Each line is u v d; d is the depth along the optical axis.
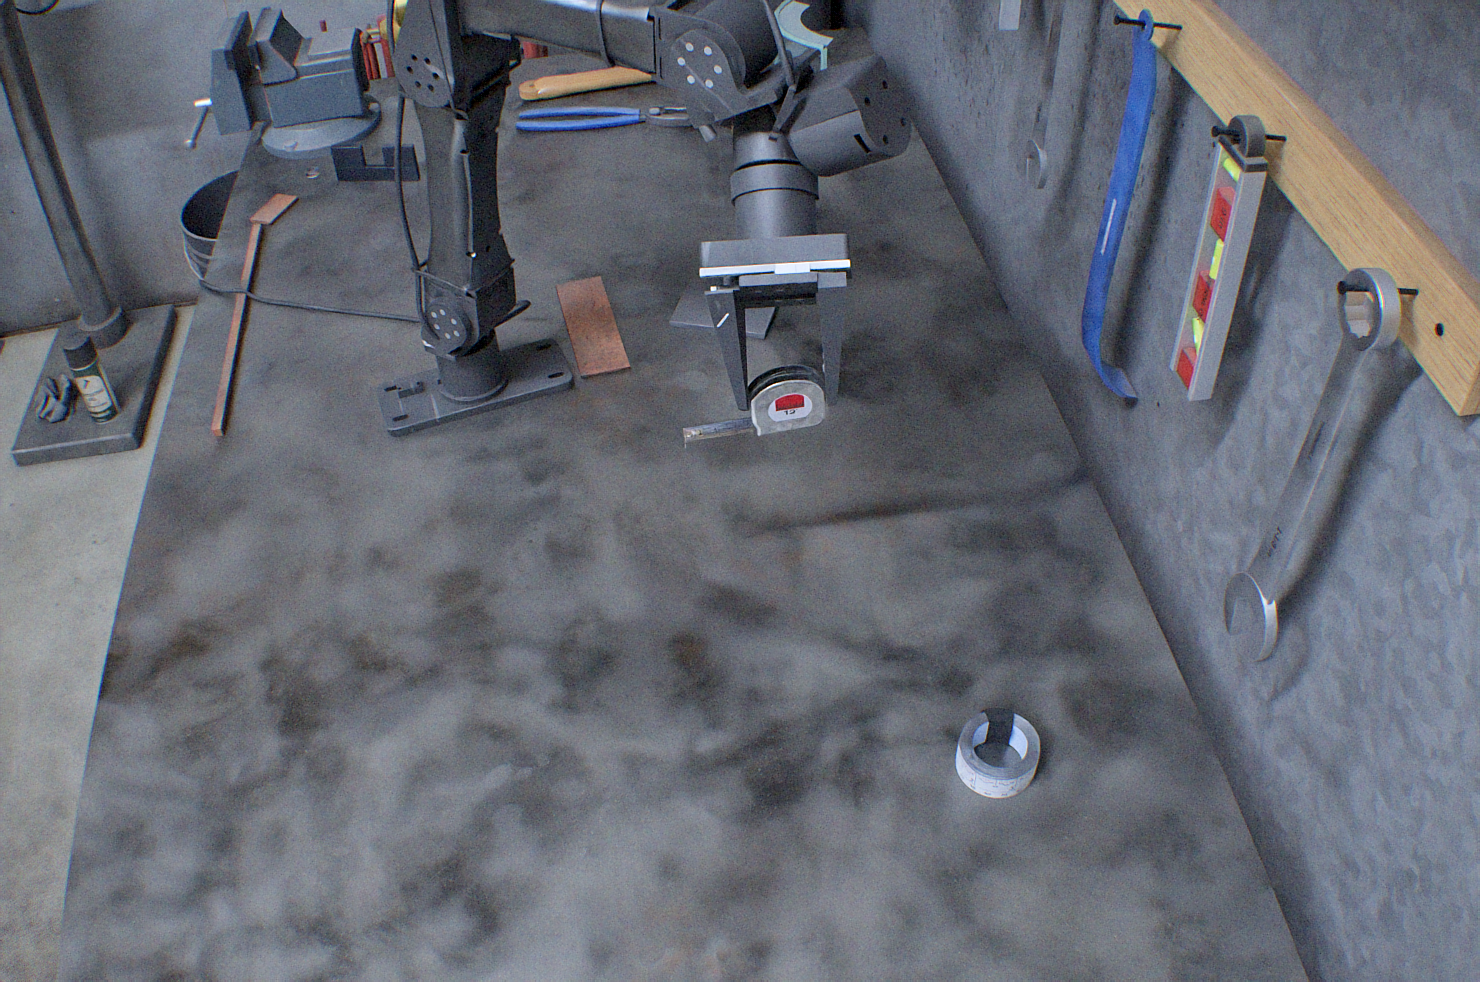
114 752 0.949
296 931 0.842
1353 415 0.814
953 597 1.055
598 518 1.129
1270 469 0.945
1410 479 0.752
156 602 1.064
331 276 1.411
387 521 1.131
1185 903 0.845
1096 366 1.150
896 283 1.370
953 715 0.970
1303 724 0.927
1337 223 0.768
